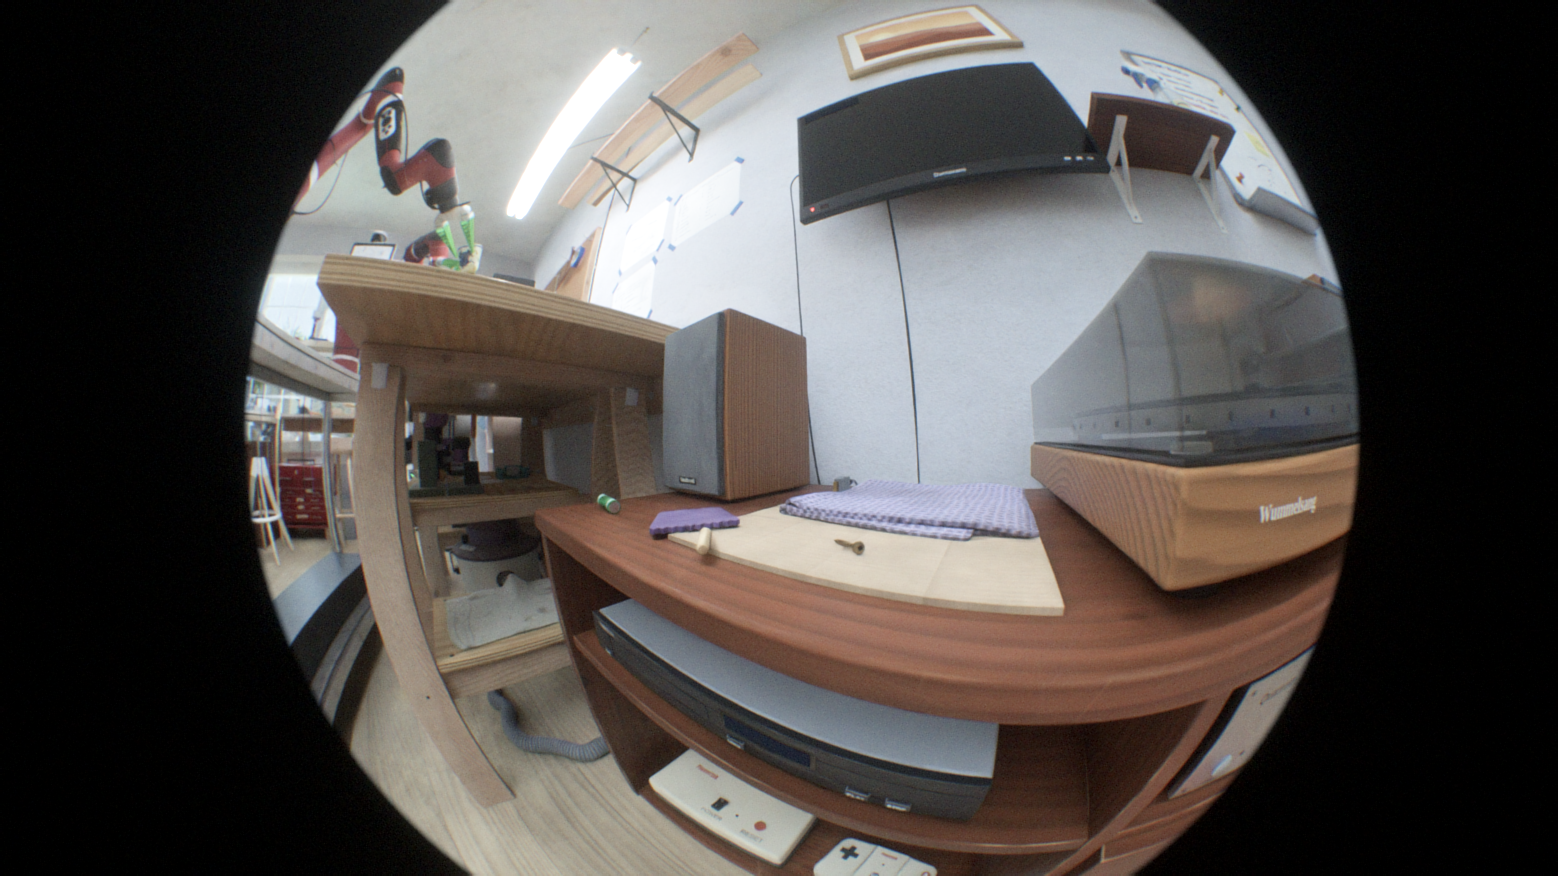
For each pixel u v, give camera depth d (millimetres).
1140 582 86
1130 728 61
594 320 394
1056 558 139
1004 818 68
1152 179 232
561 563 278
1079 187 324
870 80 512
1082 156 255
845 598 132
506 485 665
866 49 491
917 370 492
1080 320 356
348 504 624
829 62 573
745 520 265
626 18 451
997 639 85
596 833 163
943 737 120
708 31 646
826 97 579
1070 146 261
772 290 643
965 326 452
